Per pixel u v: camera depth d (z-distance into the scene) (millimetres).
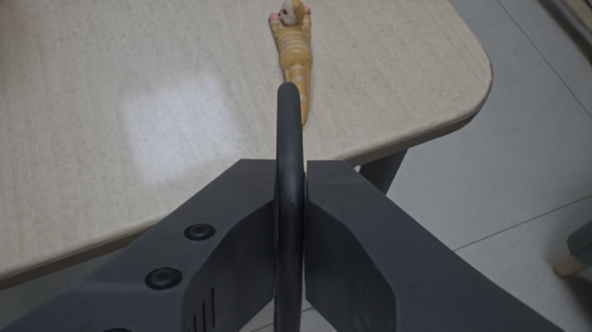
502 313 67
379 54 345
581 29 1355
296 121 119
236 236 90
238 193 100
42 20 354
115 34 349
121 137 310
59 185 294
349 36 352
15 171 298
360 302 86
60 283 1005
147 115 318
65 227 282
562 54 1312
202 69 336
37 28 350
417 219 1085
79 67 335
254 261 98
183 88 328
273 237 102
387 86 332
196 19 357
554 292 1016
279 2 366
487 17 1369
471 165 1151
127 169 300
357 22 359
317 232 98
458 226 1080
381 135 314
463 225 1081
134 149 306
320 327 975
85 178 296
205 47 345
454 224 1082
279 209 111
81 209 287
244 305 99
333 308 99
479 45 351
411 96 329
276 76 334
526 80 1270
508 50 1315
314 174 109
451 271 76
